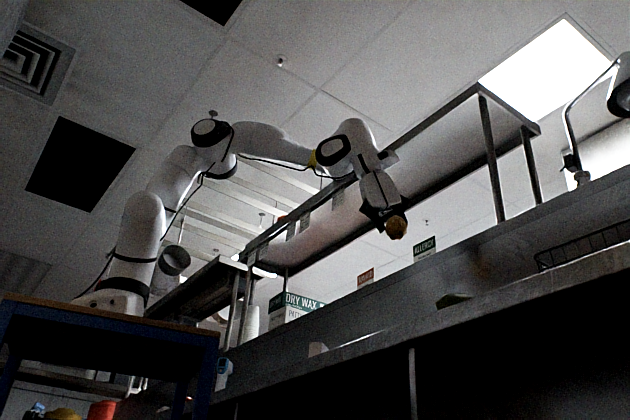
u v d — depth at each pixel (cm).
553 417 105.1
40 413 415.3
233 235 457.2
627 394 95.5
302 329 195.4
